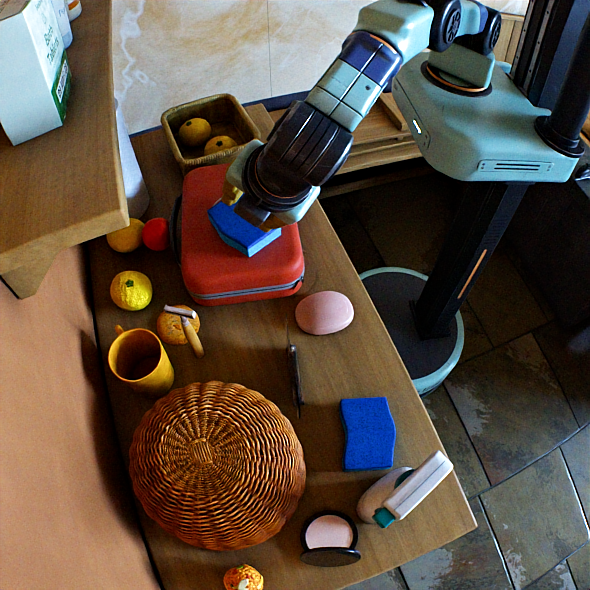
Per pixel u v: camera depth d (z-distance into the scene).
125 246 0.722
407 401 0.623
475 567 1.103
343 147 0.309
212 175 0.739
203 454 0.478
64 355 0.510
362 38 0.302
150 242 0.712
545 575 1.047
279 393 0.632
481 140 0.507
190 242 0.669
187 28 1.074
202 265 0.647
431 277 1.162
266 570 0.505
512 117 0.538
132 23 0.987
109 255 0.758
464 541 1.155
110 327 0.685
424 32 0.324
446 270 1.053
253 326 0.686
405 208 1.808
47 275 0.526
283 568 0.507
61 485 0.363
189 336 0.593
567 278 1.420
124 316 0.696
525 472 1.254
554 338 1.500
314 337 0.676
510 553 1.113
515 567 1.083
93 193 0.289
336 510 0.547
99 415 0.569
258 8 1.089
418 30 0.311
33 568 0.234
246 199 0.420
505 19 1.294
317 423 0.609
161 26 1.035
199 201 0.710
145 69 1.143
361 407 0.592
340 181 1.886
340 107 0.311
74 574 0.292
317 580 0.497
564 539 1.107
